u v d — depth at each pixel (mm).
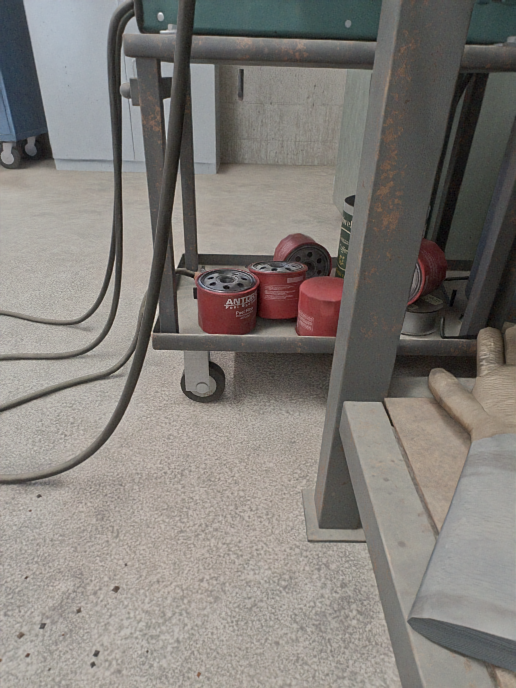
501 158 1046
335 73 2665
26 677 425
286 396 809
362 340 425
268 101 2737
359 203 388
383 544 320
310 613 483
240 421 747
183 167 855
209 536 560
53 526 566
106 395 797
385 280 394
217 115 2563
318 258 873
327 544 555
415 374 881
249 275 731
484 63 515
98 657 441
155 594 496
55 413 751
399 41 304
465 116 801
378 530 332
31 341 947
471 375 884
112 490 617
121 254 801
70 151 2485
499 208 618
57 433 710
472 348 695
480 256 809
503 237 623
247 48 506
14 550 536
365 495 369
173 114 365
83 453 578
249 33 526
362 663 443
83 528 565
